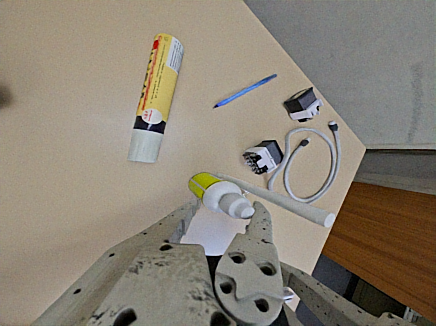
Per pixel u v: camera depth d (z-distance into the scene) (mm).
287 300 281
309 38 323
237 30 180
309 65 386
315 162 302
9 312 116
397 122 474
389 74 338
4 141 104
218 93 178
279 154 205
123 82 132
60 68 113
